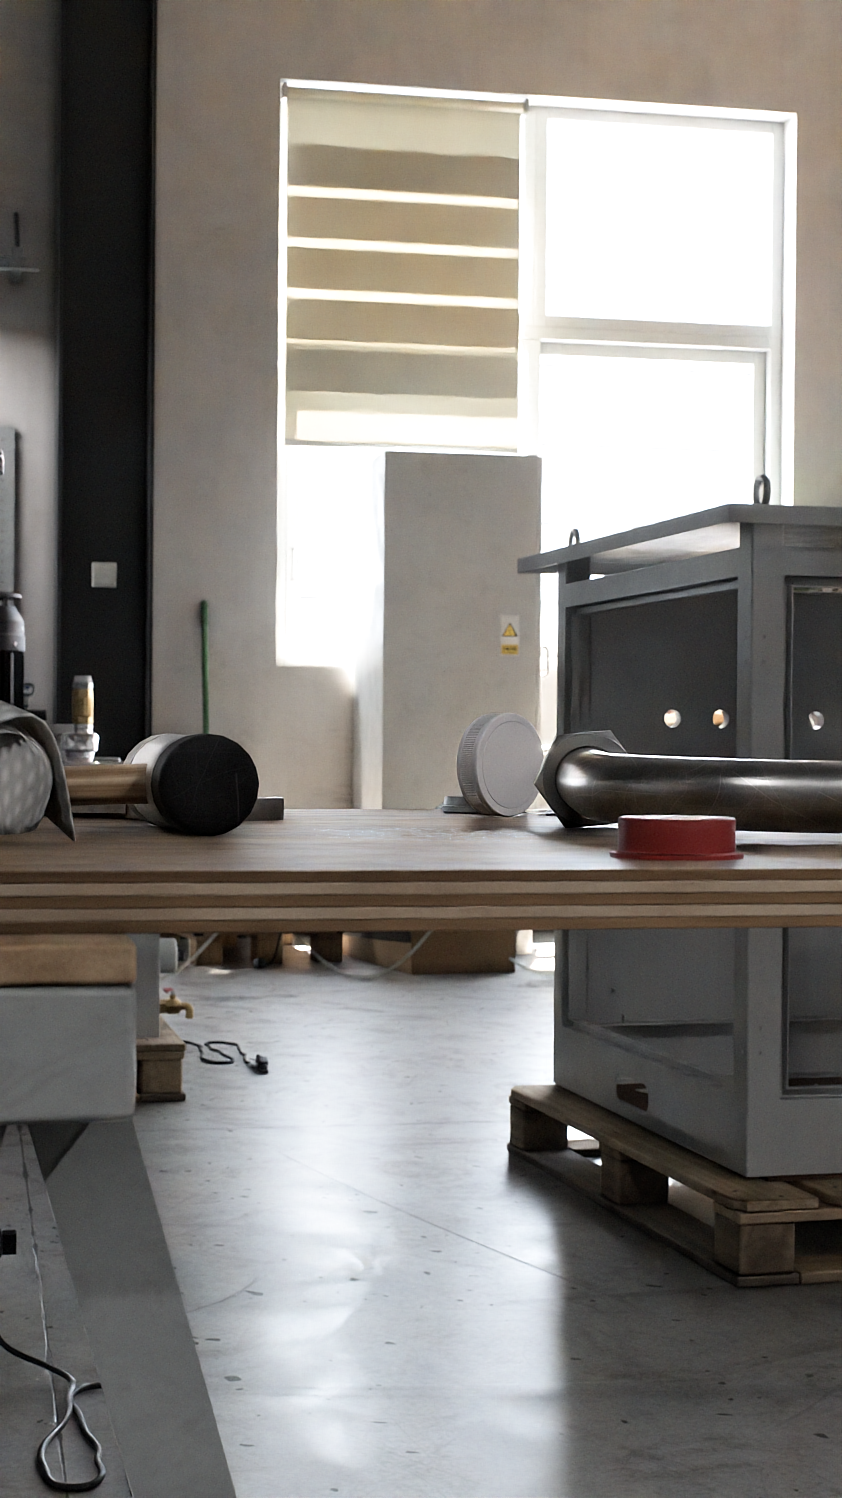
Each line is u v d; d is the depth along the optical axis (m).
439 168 8.572
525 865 0.667
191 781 0.841
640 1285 3.032
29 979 0.594
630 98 8.668
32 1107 0.594
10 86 8.191
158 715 8.327
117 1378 0.655
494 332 8.619
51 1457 2.288
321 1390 2.531
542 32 8.594
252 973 7.020
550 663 8.763
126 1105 0.600
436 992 6.534
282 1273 3.083
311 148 8.471
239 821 0.848
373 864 0.666
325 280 8.485
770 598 3.163
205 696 8.270
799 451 8.824
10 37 8.189
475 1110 4.456
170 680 8.334
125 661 8.145
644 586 3.582
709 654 4.101
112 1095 0.599
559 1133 3.951
